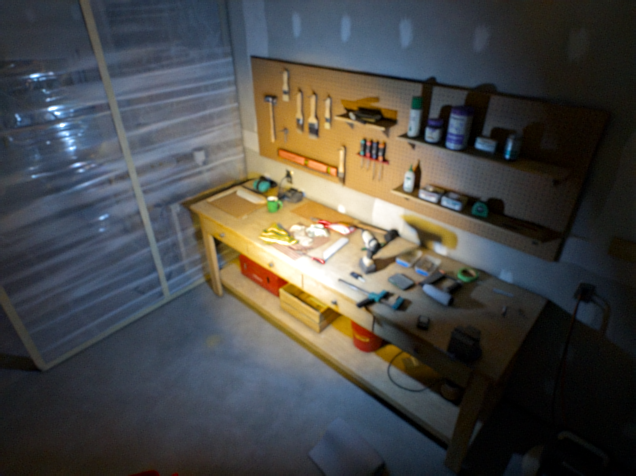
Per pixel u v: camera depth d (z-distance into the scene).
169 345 3.071
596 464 1.898
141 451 2.378
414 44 2.084
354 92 2.436
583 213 1.861
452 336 1.739
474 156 1.949
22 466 2.314
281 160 3.181
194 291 3.605
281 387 2.739
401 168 2.427
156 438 2.445
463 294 2.181
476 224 2.235
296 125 2.835
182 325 3.249
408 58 2.137
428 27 2.000
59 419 2.561
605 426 2.224
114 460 2.336
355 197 2.824
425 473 2.249
